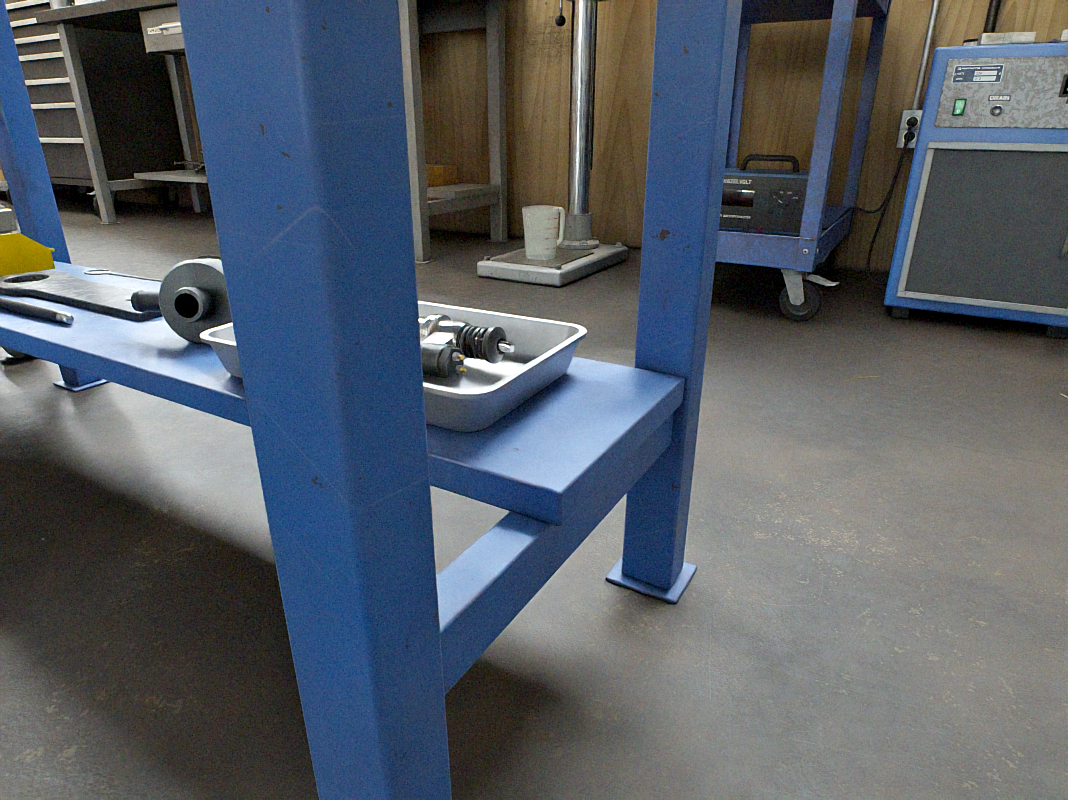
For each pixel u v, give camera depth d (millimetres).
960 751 515
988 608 667
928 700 561
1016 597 682
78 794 482
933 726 536
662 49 516
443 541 777
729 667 597
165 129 3525
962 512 831
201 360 637
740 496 869
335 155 203
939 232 1522
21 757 510
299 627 292
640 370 610
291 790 486
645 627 644
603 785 490
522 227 2740
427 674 309
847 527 802
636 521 678
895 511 834
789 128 2124
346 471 239
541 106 2523
